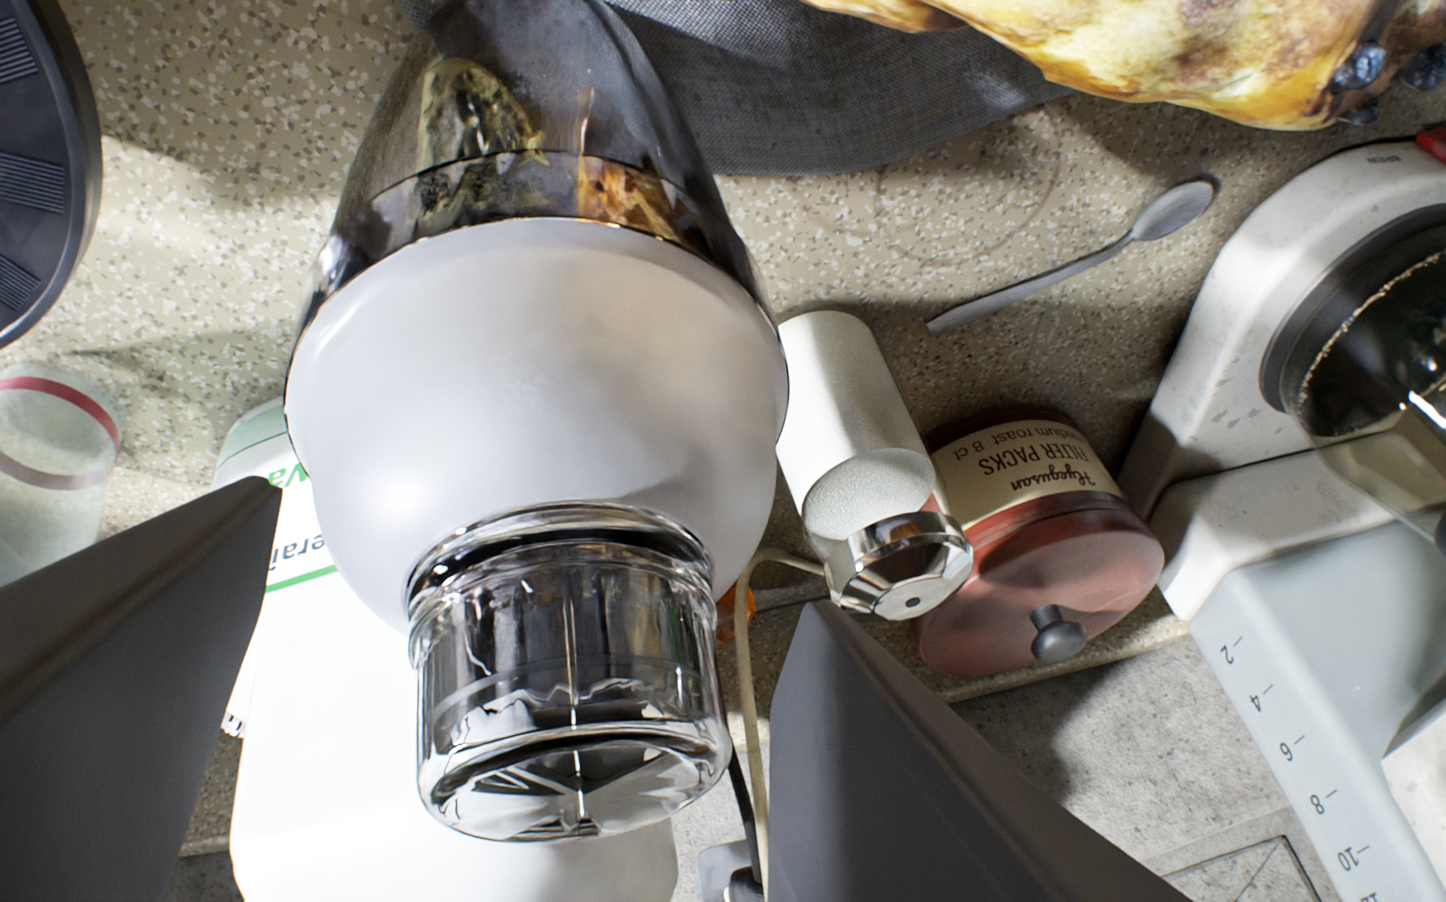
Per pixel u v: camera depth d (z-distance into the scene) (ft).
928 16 0.480
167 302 0.919
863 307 1.165
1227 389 1.283
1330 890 1.334
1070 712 1.603
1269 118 0.550
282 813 0.645
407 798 0.635
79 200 0.590
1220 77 0.500
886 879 0.167
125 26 0.696
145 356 0.964
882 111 0.941
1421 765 0.942
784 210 1.018
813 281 1.111
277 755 0.683
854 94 0.919
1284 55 0.481
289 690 0.725
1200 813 1.444
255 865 0.629
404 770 0.650
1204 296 1.245
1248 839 1.416
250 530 0.176
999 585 1.239
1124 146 1.050
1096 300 1.255
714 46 0.845
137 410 1.020
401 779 0.645
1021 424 1.359
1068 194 1.091
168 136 0.783
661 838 0.877
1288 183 1.122
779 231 1.039
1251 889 1.343
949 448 1.365
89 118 0.566
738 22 0.832
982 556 1.227
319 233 0.905
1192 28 0.450
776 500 1.459
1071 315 1.268
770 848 0.219
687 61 0.852
